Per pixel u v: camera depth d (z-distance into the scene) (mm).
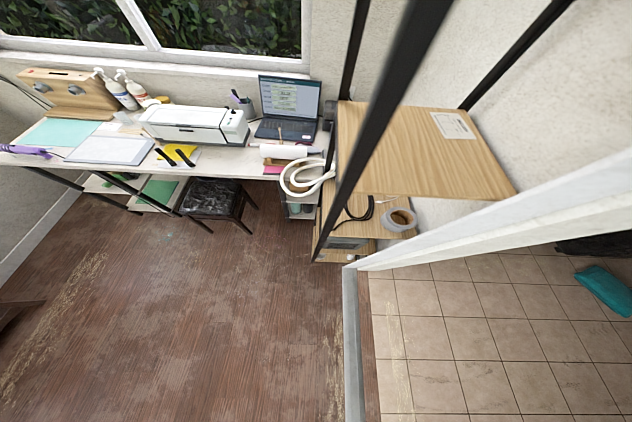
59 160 811
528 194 248
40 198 1331
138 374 1015
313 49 790
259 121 1031
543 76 331
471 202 456
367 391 1037
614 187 219
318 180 699
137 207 1375
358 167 252
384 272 1379
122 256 1323
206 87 961
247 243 1428
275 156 826
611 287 1335
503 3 416
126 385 990
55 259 1286
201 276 1288
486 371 1115
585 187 221
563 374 1131
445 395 1048
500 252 1519
